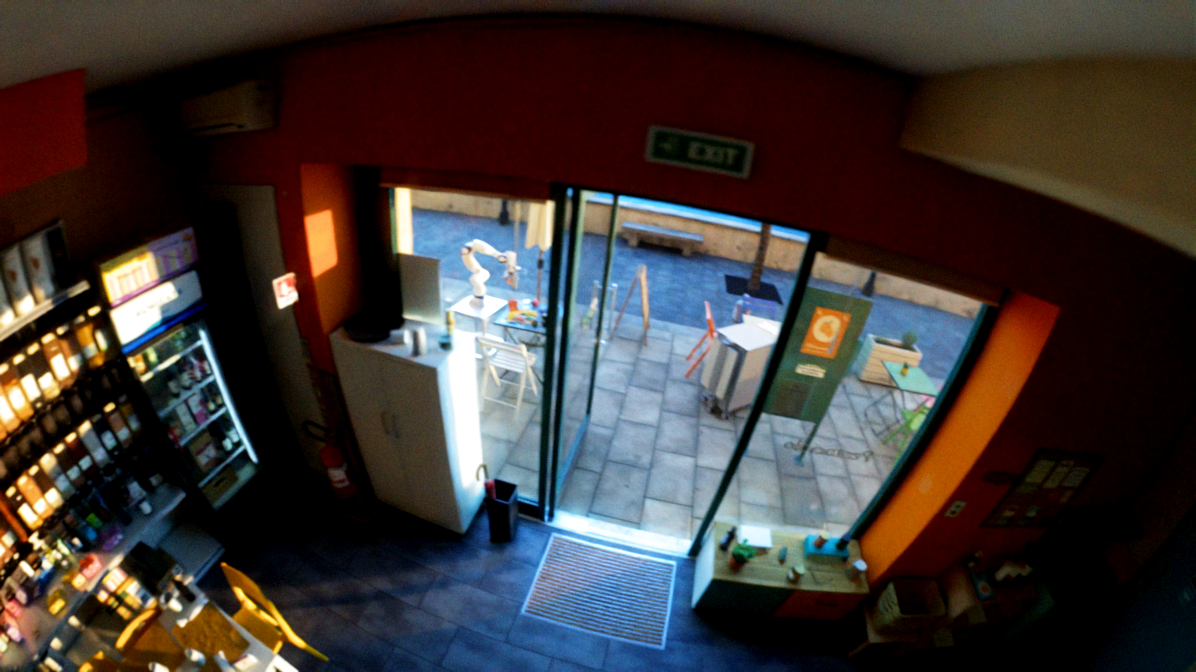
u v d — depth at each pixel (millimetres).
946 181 1096
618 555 2706
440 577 2349
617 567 2616
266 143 1619
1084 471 1325
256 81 1344
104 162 1191
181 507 1952
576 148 1362
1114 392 1125
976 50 553
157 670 696
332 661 1634
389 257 2203
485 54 1272
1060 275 1063
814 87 1099
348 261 2146
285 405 2563
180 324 1587
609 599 2384
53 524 710
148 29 560
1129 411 1117
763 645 2096
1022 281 1134
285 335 2209
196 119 1418
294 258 1883
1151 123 199
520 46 1239
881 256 1588
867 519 2273
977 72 642
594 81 1249
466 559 2513
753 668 1952
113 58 634
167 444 1519
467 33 1246
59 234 834
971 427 1598
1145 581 821
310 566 2151
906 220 1194
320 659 1617
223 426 2273
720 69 1147
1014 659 1532
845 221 1255
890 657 1881
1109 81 263
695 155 1245
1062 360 1184
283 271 1925
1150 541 945
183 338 1734
